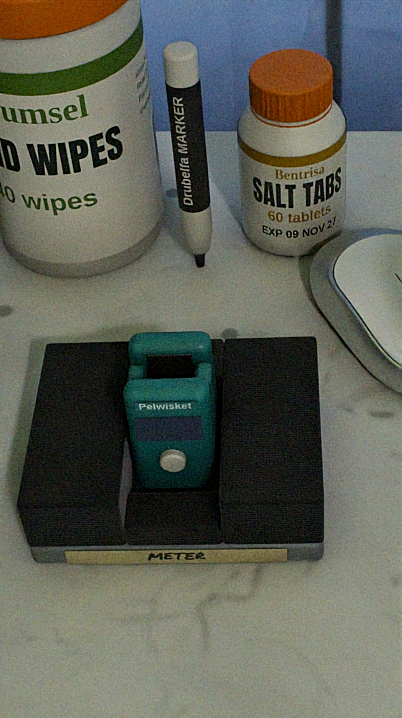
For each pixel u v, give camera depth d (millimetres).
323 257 556
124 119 544
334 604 449
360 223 610
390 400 521
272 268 590
